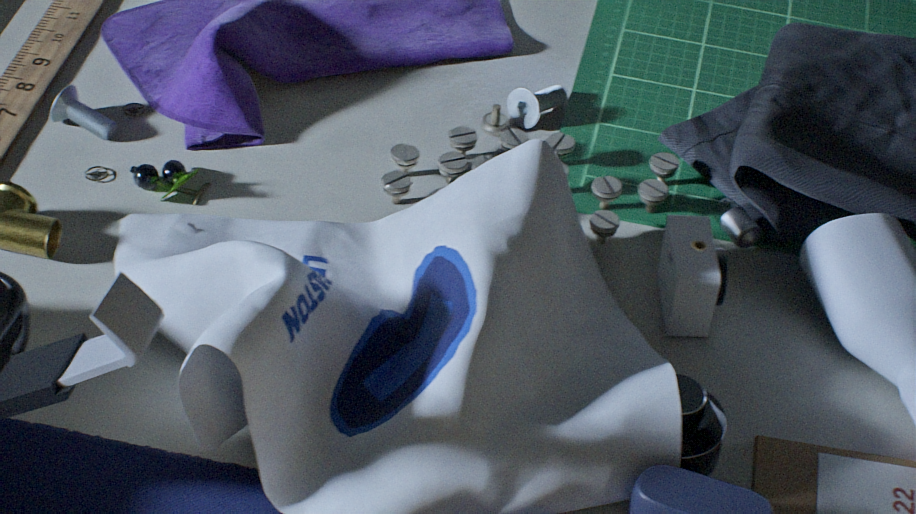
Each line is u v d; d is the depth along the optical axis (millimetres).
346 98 986
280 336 743
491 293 770
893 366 817
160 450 774
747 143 896
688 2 1083
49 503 745
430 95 994
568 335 809
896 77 992
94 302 845
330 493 745
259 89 988
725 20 1070
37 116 956
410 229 850
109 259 870
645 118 986
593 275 837
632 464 750
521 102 973
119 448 773
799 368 842
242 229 890
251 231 889
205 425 766
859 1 1100
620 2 1077
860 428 813
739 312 870
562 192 816
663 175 928
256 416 736
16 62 985
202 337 732
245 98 948
